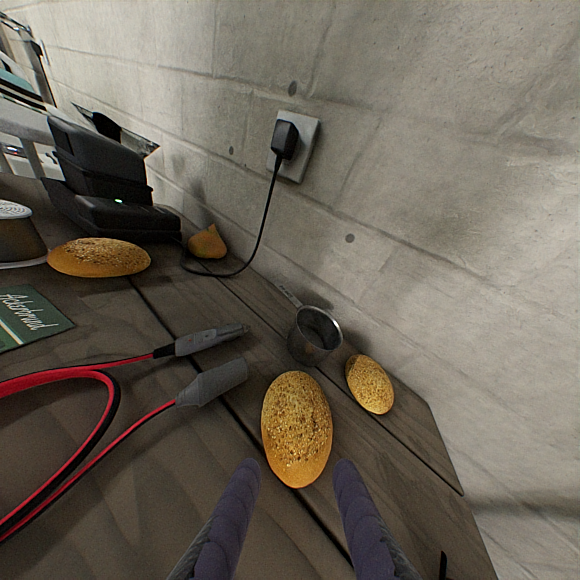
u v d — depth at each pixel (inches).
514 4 4.23
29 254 5.36
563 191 4.67
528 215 5.14
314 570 2.98
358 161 7.22
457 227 6.12
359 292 9.04
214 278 9.63
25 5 24.96
